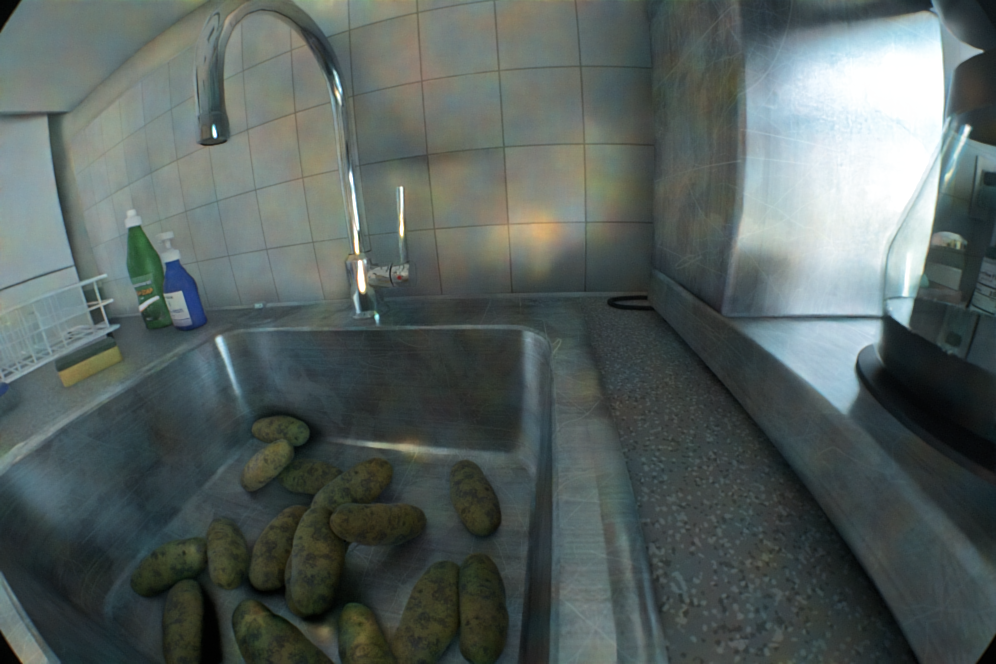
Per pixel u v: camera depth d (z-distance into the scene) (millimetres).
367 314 403
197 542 228
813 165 154
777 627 74
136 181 451
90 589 154
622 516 132
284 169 424
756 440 166
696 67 188
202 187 446
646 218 399
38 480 144
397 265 386
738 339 183
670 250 292
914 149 130
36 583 87
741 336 181
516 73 348
